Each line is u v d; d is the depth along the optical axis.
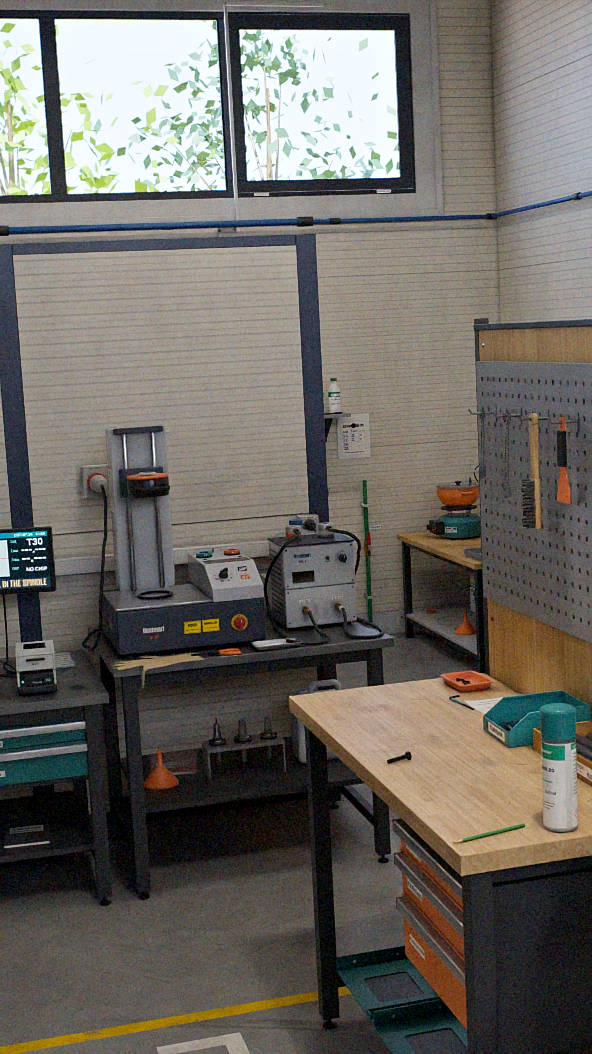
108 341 5.115
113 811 5.177
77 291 5.063
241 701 5.417
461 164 8.192
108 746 5.141
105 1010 3.879
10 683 4.681
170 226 5.151
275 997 3.905
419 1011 3.393
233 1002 3.888
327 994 3.693
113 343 5.120
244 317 5.236
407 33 8.019
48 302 5.042
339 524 8.267
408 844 2.886
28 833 4.712
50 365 5.071
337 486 8.234
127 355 5.139
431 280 8.231
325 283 8.065
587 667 3.178
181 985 4.006
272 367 5.288
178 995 3.946
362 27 7.932
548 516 3.268
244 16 7.752
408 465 8.334
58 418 5.101
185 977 4.054
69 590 5.189
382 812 4.812
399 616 8.424
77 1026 3.797
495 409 3.511
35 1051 3.674
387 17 7.963
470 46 8.118
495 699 3.506
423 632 8.431
